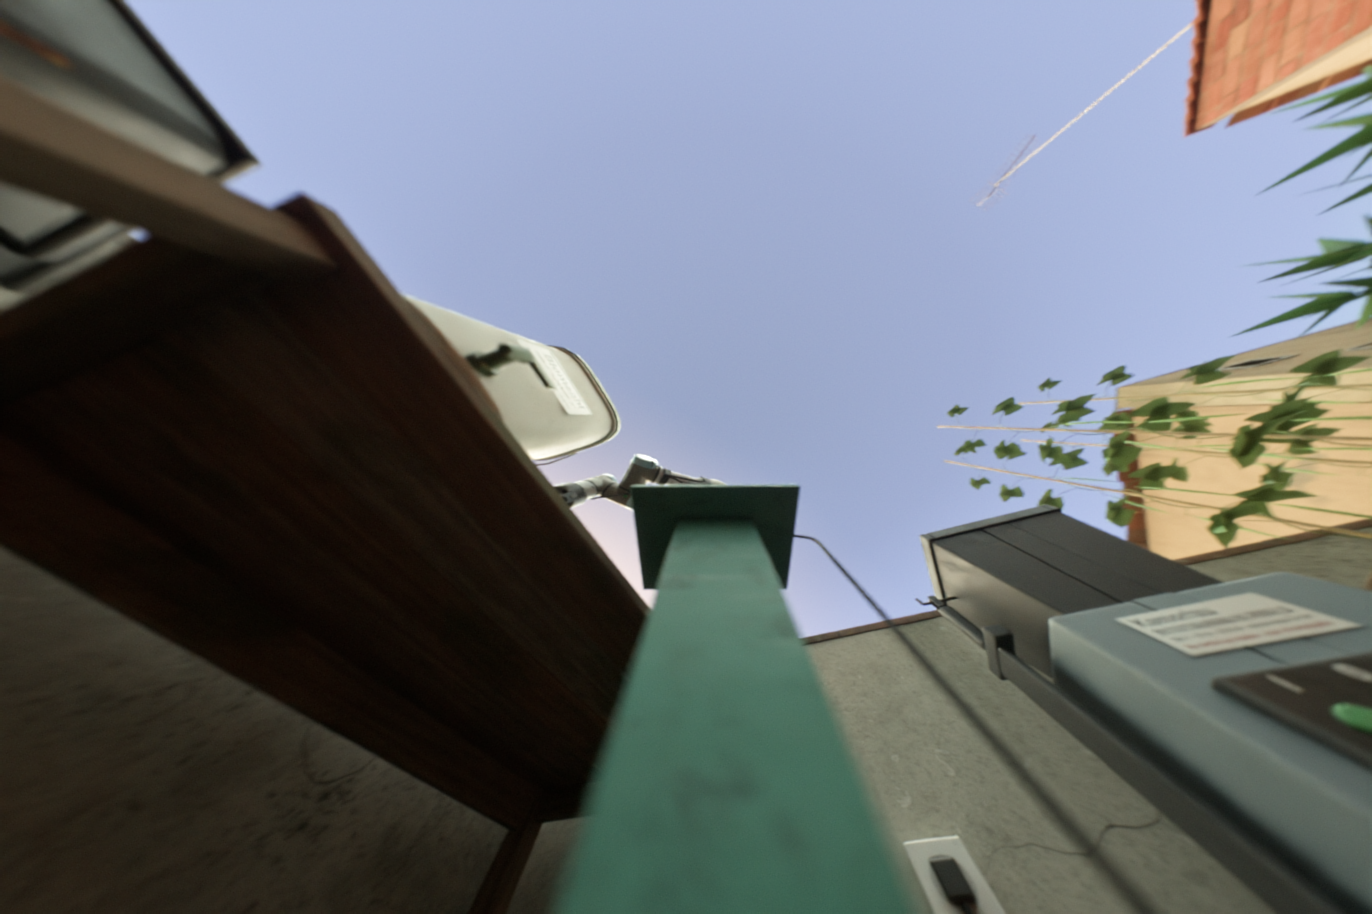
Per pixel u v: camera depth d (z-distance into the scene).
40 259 0.305
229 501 0.336
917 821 0.469
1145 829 0.401
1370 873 0.202
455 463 0.317
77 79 0.228
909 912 0.077
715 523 0.364
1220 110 3.161
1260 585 0.347
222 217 0.186
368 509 0.343
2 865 0.258
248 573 0.378
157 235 0.183
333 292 0.254
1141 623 0.344
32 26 0.210
